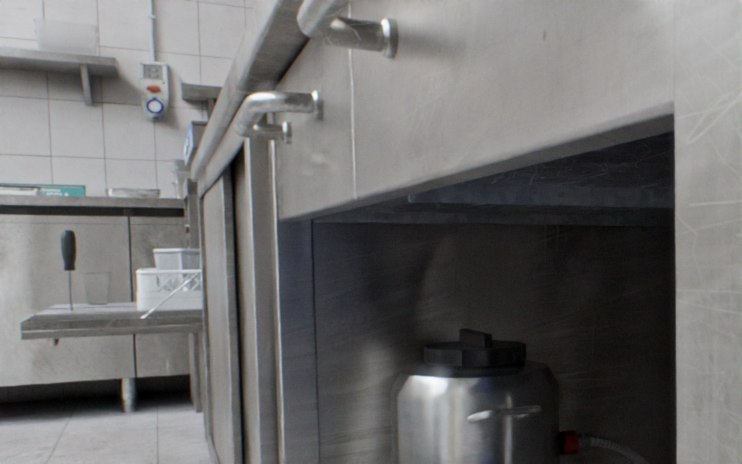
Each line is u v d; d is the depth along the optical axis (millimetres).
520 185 666
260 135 857
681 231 226
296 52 825
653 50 243
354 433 1109
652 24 243
